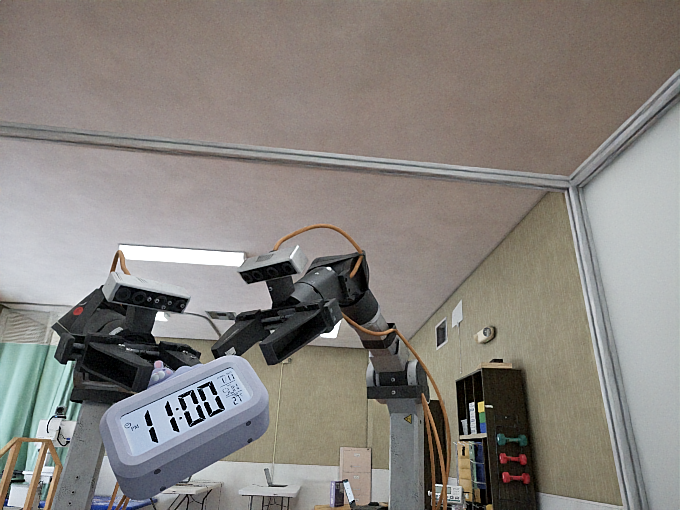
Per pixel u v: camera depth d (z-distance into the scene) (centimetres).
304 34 215.1
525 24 205.2
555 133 272.1
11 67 241.8
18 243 458.2
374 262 465.0
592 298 97.3
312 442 768.8
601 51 216.9
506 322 386.4
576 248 104.4
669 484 77.6
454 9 199.9
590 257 102.0
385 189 337.0
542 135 274.2
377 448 710.3
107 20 212.5
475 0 195.5
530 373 338.6
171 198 362.4
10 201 378.0
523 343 352.9
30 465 579.4
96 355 45.3
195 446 37.0
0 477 551.7
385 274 494.4
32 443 591.7
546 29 207.2
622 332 91.7
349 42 218.2
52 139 100.1
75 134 100.9
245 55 228.0
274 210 373.4
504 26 206.6
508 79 235.2
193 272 513.3
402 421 79.0
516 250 376.3
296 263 52.0
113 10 207.4
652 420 82.3
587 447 264.5
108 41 223.5
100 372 43.3
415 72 233.5
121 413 38.5
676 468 76.4
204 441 37.4
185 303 53.1
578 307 282.8
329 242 425.5
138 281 49.7
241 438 40.1
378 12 202.8
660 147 85.6
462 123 267.4
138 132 287.6
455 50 219.9
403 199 349.0
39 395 613.3
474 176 106.8
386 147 291.1
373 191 340.2
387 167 105.2
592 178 105.1
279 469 748.0
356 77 238.2
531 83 237.0
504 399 337.0
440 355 576.2
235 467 744.6
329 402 796.9
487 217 369.3
